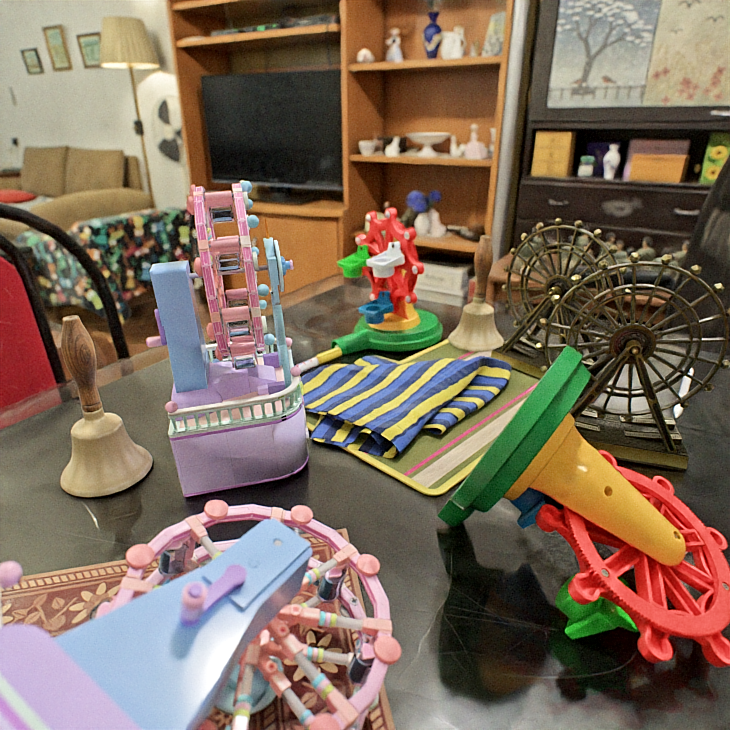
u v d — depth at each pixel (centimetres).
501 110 220.2
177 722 19.1
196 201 42.7
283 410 48.2
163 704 19.5
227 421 47.3
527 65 232.1
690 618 32.6
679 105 187.2
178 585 23.7
